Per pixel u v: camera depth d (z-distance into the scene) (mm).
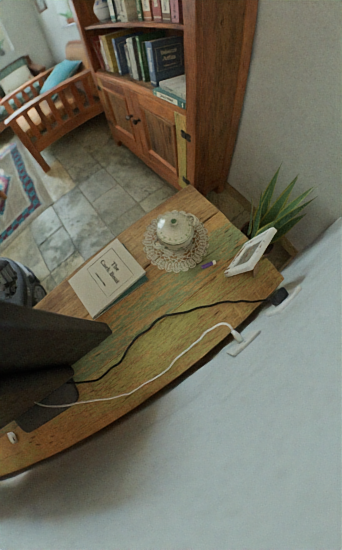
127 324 563
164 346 542
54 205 1351
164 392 563
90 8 422
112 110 1074
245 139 854
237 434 141
